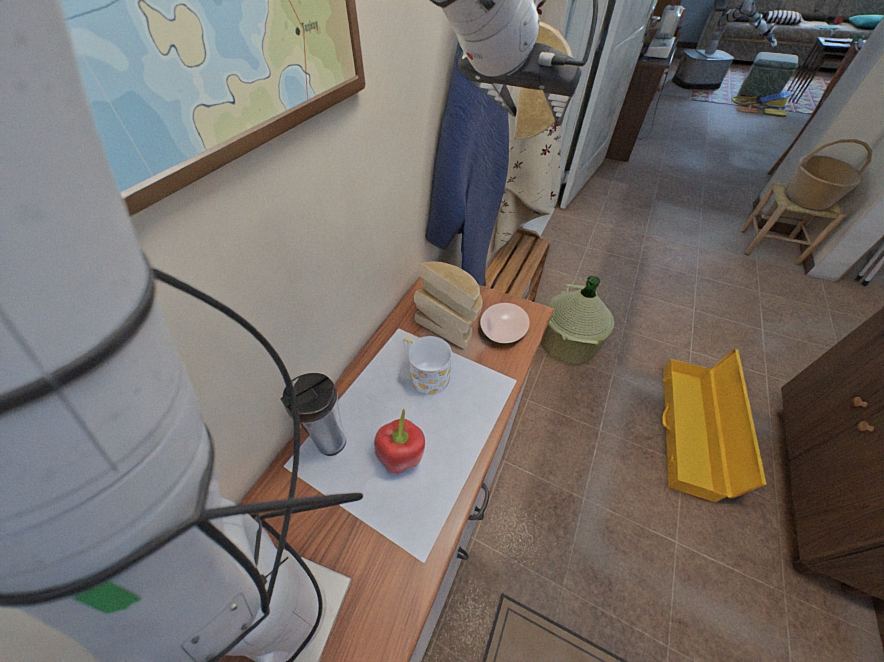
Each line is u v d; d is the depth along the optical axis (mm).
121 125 293
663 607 1261
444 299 770
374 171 639
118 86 283
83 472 112
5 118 70
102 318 101
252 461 607
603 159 3338
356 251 672
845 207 2186
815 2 4827
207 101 344
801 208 2182
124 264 107
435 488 613
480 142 798
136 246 115
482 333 831
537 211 1344
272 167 450
